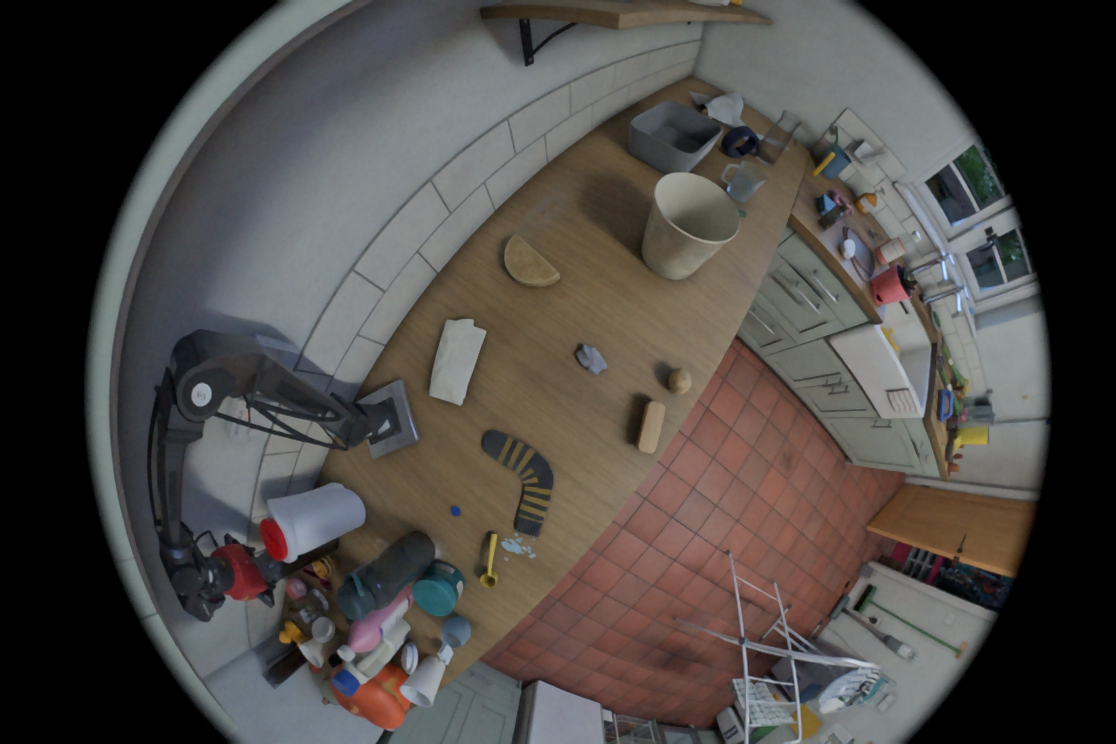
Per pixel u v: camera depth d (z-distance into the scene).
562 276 0.536
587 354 0.506
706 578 1.328
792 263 0.713
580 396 0.518
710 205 0.416
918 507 0.947
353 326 0.411
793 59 0.268
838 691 0.400
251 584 0.181
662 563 1.343
